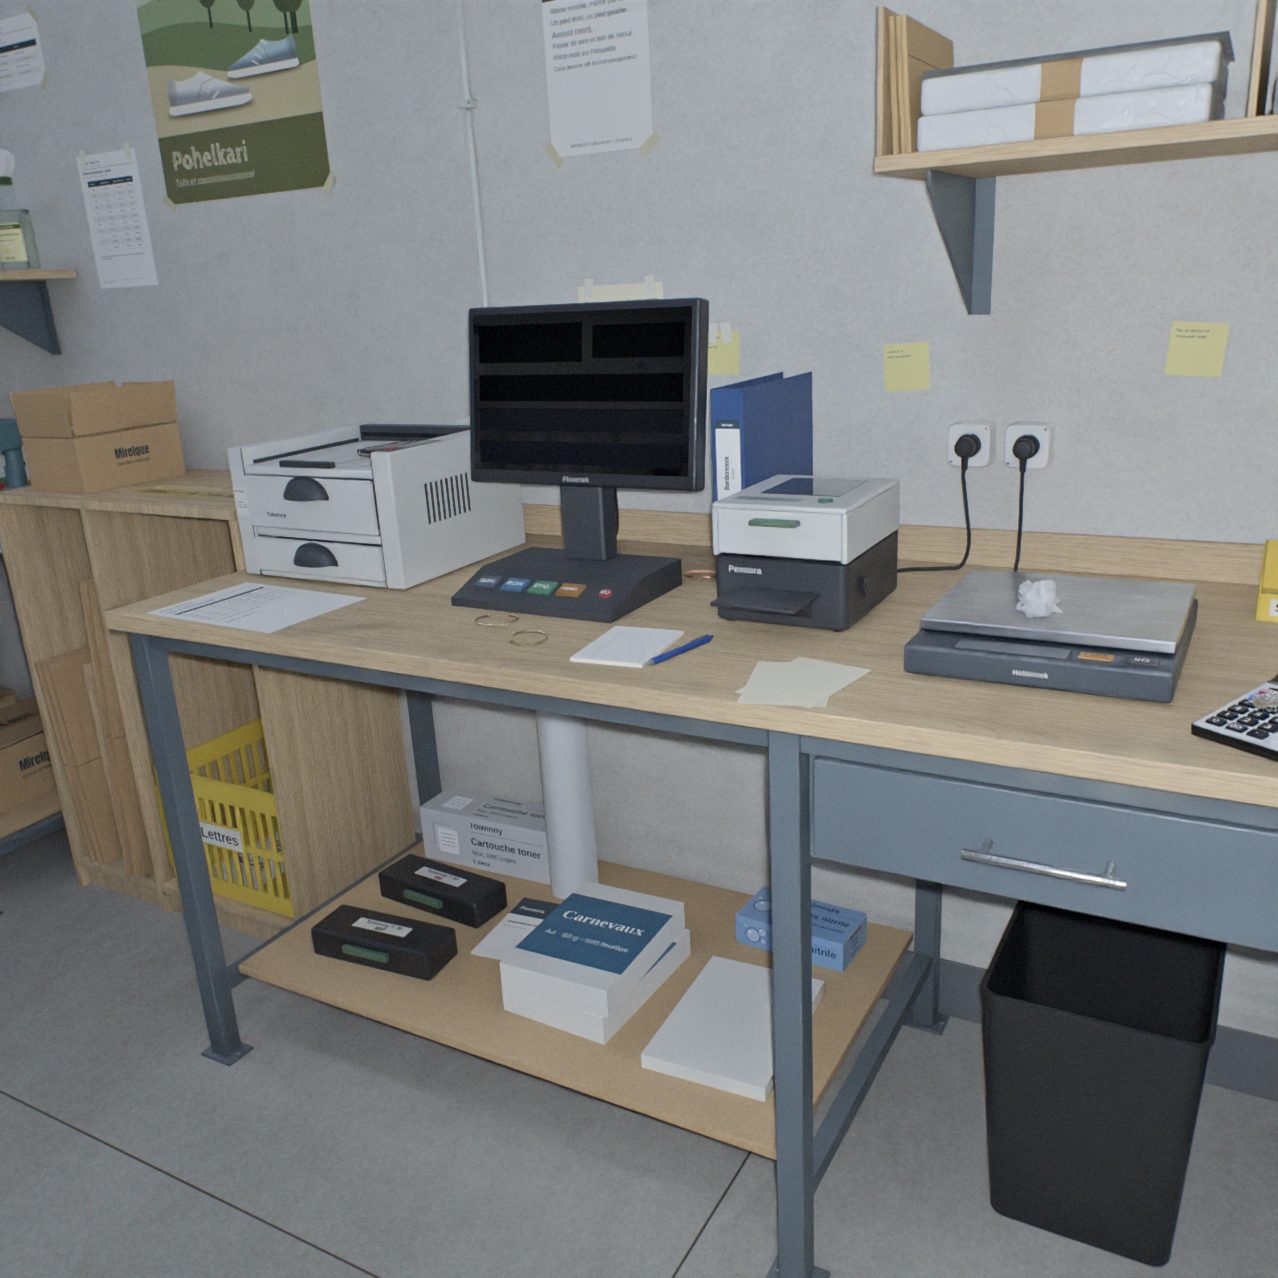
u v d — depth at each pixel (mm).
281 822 2386
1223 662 1375
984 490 1863
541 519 2287
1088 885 1225
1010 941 1744
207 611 1858
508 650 1573
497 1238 1727
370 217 2309
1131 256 1660
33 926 2682
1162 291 1654
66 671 2699
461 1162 1882
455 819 2454
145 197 2603
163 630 1828
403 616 1767
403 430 2194
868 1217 1727
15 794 2905
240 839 2505
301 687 2384
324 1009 2307
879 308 1861
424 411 2387
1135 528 1766
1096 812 1198
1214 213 1594
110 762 2624
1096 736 1183
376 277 2346
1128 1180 1583
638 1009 1961
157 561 2576
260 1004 2336
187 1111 2037
